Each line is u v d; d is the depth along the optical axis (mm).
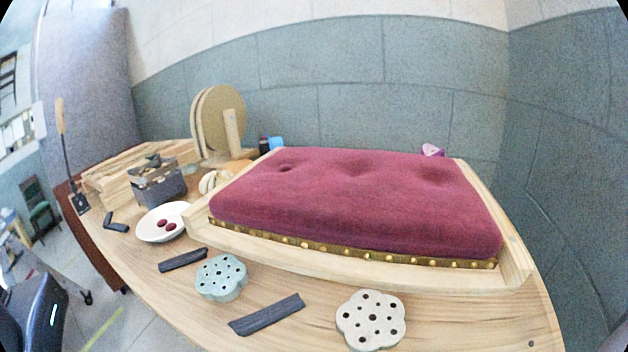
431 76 471
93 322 604
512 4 235
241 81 663
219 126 561
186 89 755
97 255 727
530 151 316
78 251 1134
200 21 590
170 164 392
